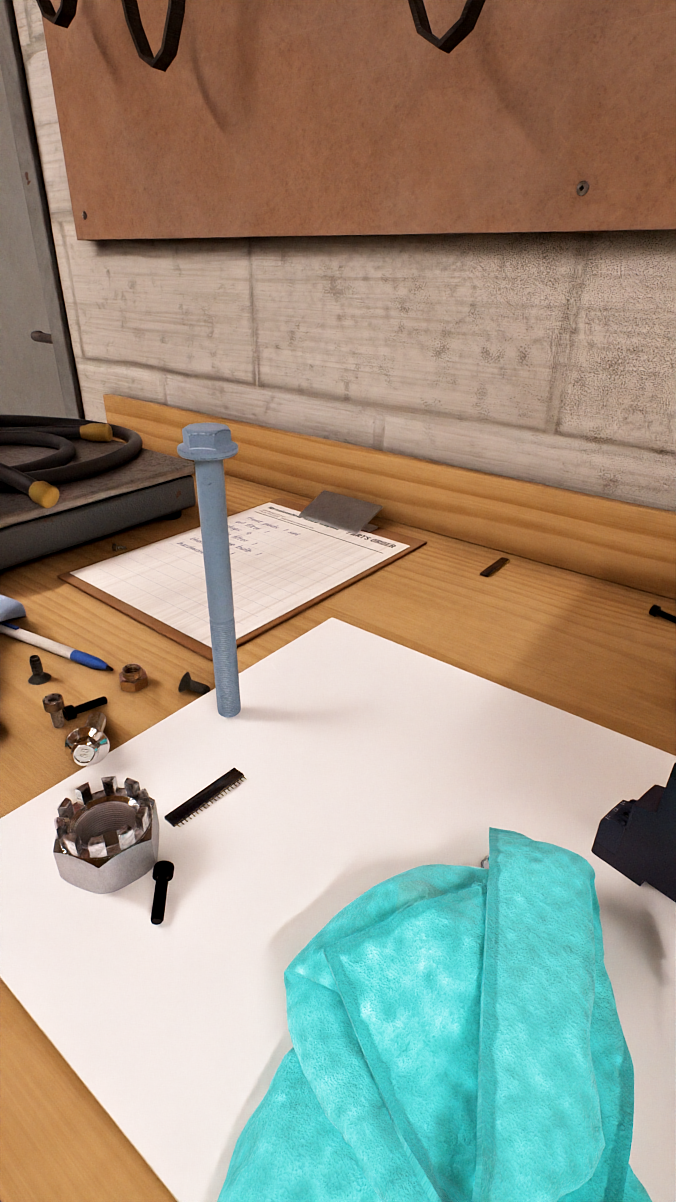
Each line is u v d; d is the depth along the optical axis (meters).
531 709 0.436
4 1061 0.243
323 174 0.642
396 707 0.436
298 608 0.559
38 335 1.227
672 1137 0.222
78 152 0.851
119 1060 0.241
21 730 0.414
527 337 0.598
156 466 0.723
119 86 0.764
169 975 0.270
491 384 0.637
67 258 0.989
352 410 0.759
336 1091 0.213
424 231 0.599
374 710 0.433
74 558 0.655
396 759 0.390
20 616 0.528
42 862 0.320
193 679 0.467
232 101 0.676
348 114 0.603
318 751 0.395
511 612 0.565
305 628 0.535
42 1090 0.234
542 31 0.485
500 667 0.487
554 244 0.555
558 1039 0.212
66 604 0.566
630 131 0.474
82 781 0.370
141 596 0.573
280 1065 0.233
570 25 0.473
